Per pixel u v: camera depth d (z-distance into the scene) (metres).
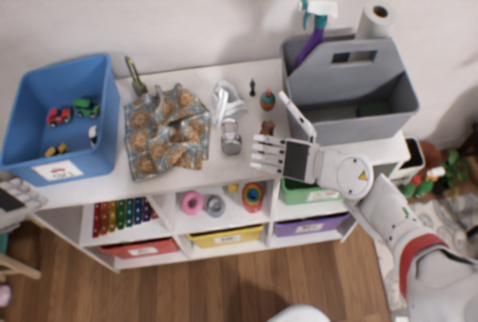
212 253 1.335
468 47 1.015
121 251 1.202
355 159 0.584
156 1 0.766
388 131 0.780
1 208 0.369
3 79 0.865
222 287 1.341
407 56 1.031
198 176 0.782
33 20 0.736
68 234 0.972
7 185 0.455
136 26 0.816
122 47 0.863
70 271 1.375
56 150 0.778
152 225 1.061
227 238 1.244
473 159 1.585
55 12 0.734
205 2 0.790
